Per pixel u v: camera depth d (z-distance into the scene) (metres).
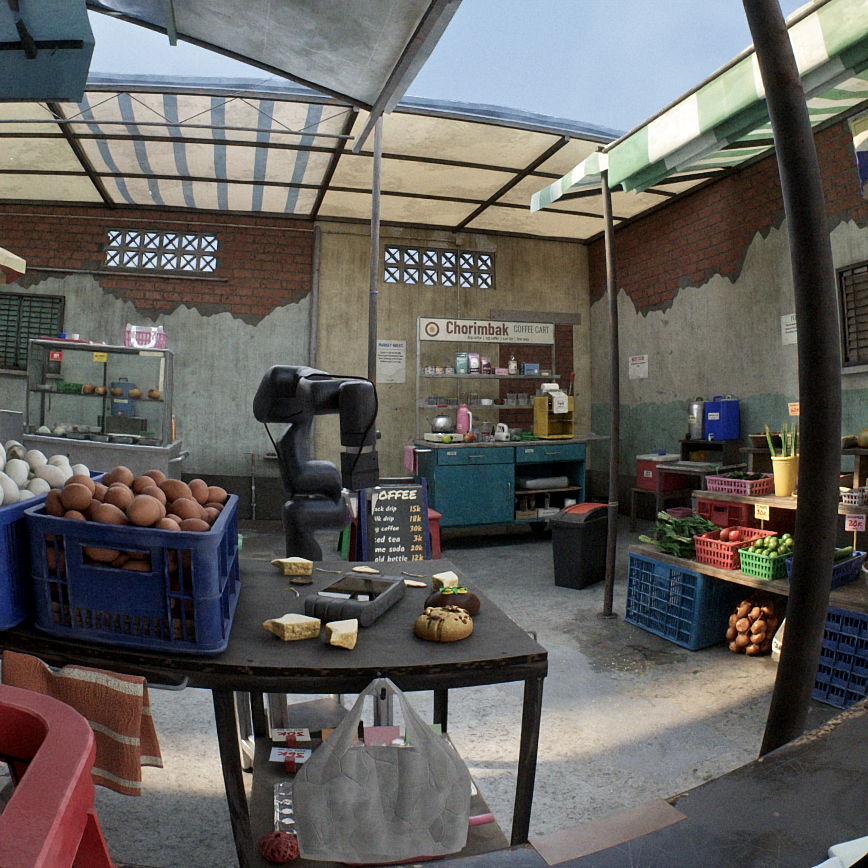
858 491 2.238
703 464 4.475
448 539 5.161
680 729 1.617
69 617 0.716
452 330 5.536
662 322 5.714
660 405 5.633
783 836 0.193
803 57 1.649
